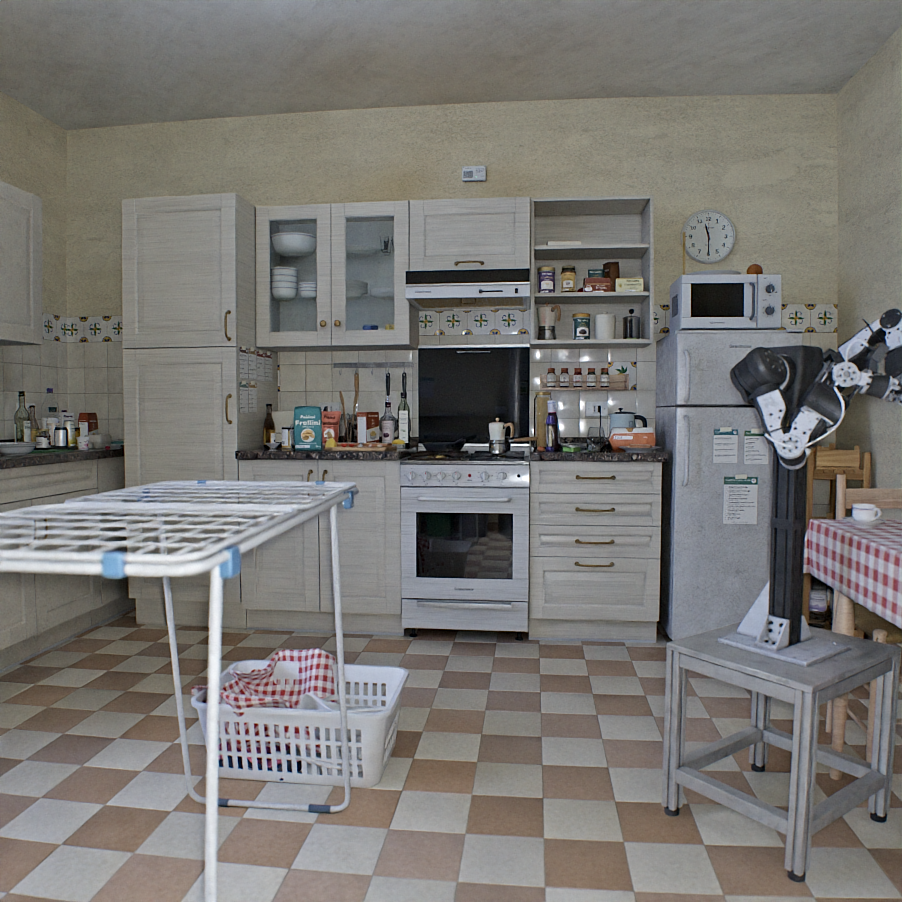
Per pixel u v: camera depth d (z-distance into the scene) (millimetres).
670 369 3372
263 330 3727
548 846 1776
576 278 3842
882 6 2822
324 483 1885
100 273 4162
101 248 4154
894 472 3113
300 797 2012
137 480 3582
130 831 1820
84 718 2517
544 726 2489
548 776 2136
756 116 3714
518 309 3885
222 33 3106
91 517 1236
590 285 3594
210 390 3516
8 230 3235
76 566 905
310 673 2363
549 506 3365
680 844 1773
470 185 3899
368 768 2057
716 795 1783
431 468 3399
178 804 1964
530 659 3185
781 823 1635
